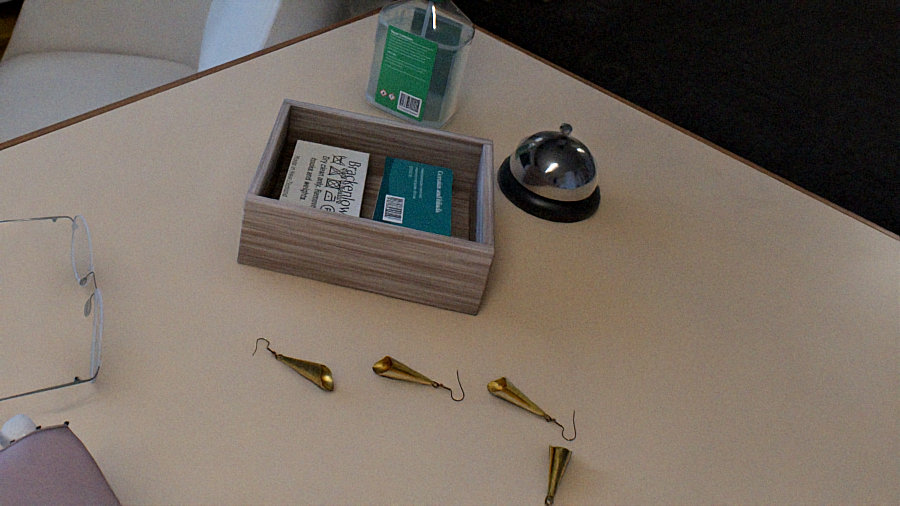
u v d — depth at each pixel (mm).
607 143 855
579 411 566
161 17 1692
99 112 795
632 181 803
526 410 562
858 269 731
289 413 538
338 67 920
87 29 1693
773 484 536
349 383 563
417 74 812
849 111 2881
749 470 543
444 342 604
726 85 2936
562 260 694
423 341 602
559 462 520
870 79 3114
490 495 506
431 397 562
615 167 820
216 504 480
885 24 3586
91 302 596
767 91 2934
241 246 638
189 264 639
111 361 555
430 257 613
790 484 537
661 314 655
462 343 605
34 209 670
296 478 500
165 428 518
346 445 523
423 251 612
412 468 515
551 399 572
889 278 725
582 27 3198
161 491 483
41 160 723
